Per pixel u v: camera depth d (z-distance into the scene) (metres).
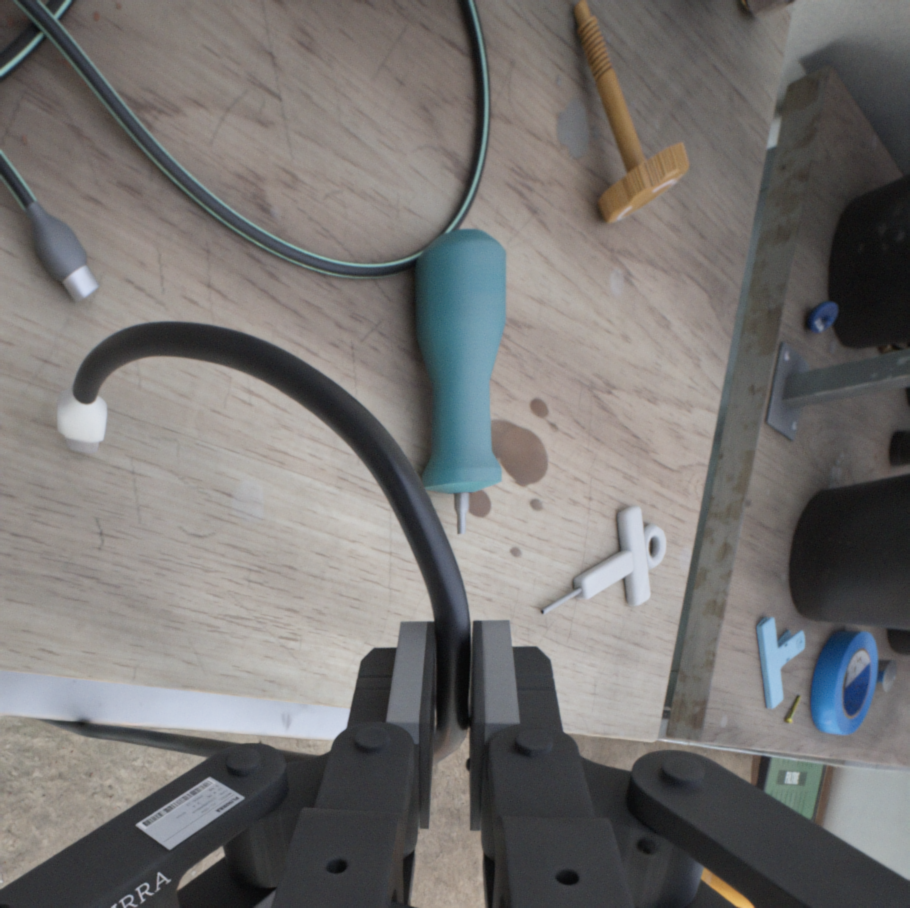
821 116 0.674
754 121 0.412
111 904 0.092
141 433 0.244
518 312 0.333
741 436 0.716
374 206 0.281
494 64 0.302
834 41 0.670
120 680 0.255
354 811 0.093
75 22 0.213
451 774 1.600
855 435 0.823
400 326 0.297
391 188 0.284
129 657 0.255
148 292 0.238
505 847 0.084
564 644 0.392
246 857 0.112
